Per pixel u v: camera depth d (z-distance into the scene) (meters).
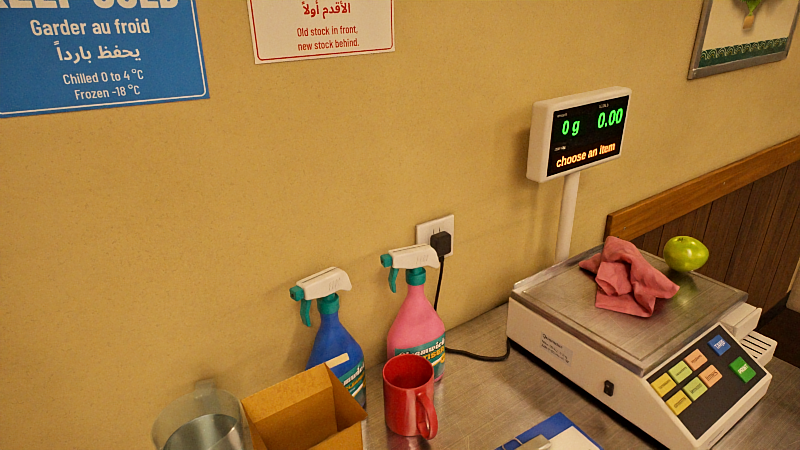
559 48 0.934
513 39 0.859
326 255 0.785
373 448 0.764
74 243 0.573
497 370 0.914
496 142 0.921
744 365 0.816
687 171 1.415
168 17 0.550
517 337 0.960
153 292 0.645
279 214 0.713
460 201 0.919
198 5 0.564
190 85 0.586
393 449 0.762
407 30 0.732
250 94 0.631
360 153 0.757
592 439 0.767
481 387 0.876
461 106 0.842
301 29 0.640
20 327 0.570
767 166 1.715
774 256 2.157
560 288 0.941
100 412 0.659
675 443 0.728
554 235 1.136
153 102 0.570
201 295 0.686
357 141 0.747
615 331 0.821
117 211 0.588
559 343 0.870
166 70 0.566
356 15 0.676
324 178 0.735
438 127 0.829
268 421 0.559
